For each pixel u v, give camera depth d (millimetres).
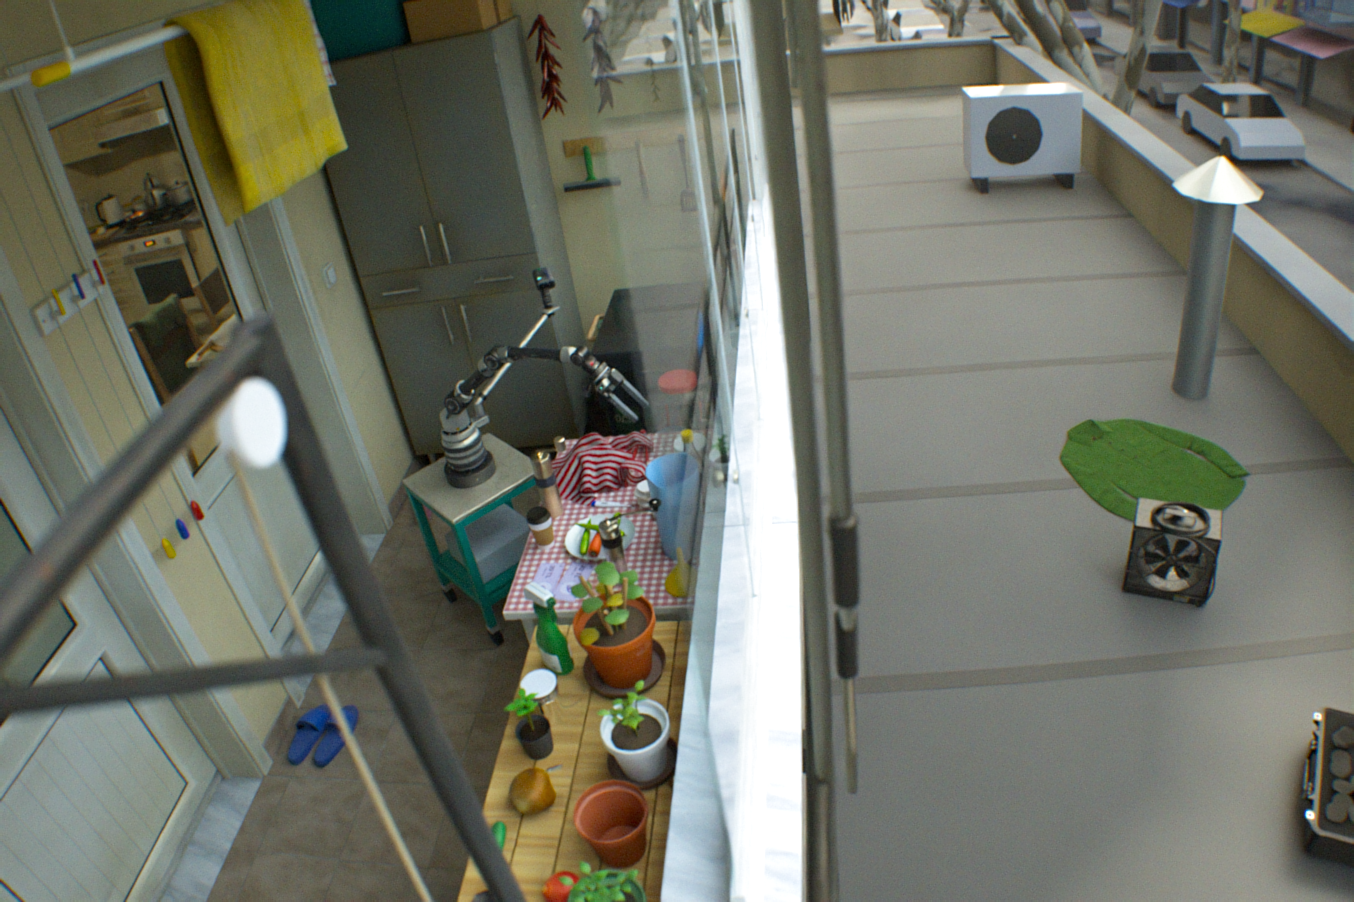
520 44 3439
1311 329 3635
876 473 3815
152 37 1018
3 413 2025
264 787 2772
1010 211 6135
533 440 4068
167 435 401
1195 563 2816
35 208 1973
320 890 2425
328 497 547
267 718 2881
